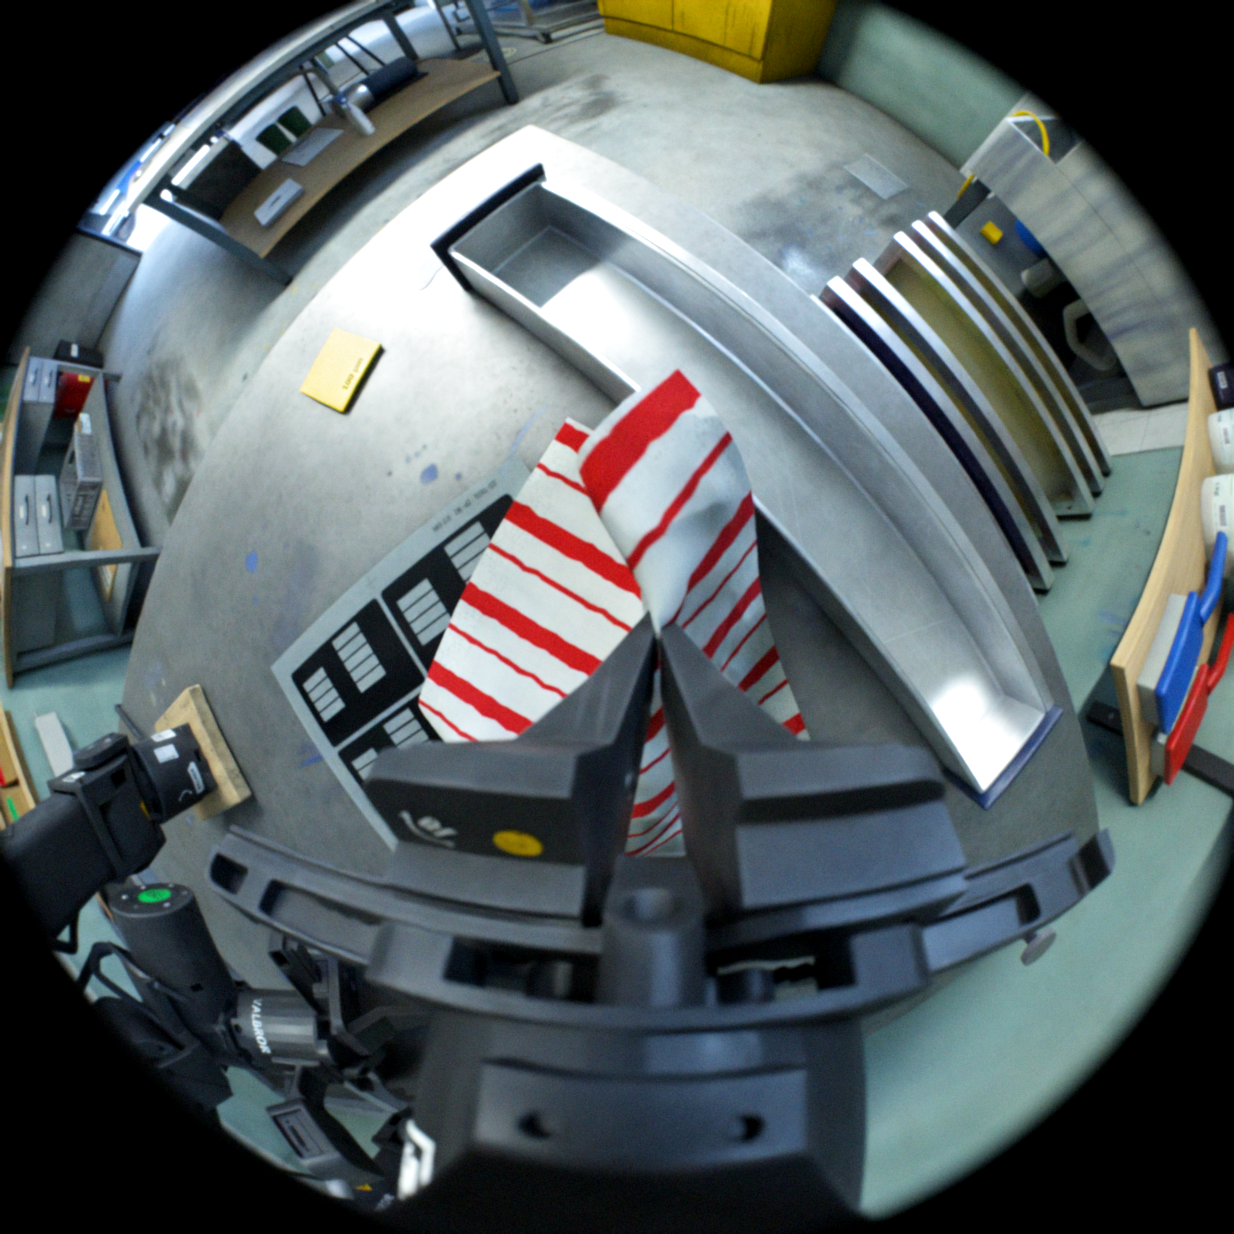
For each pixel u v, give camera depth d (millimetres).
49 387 546
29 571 467
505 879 55
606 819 73
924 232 467
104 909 402
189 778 212
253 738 247
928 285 511
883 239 930
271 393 217
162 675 252
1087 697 358
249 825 260
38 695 582
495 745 59
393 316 207
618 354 201
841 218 933
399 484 219
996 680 205
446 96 727
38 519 522
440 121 936
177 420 1153
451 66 688
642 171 957
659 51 816
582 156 186
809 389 169
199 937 111
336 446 218
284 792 250
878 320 506
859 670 215
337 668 231
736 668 187
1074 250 314
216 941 306
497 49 576
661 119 909
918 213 891
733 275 194
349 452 218
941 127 641
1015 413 577
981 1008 201
